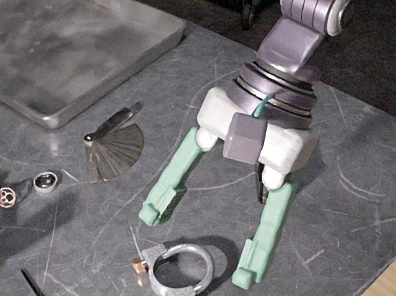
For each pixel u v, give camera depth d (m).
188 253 0.676
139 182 0.757
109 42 0.988
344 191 0.743
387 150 0.796
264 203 0.728
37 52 0.971
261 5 2.756
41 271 0.656
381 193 0.739
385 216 0.712
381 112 0.855
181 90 0.893
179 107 0.864
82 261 0.668
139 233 0.698
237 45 0.979
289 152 0.442
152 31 1.011
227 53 0.962
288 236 0.693
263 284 0.645
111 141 0.803
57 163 0.782
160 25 1.005
